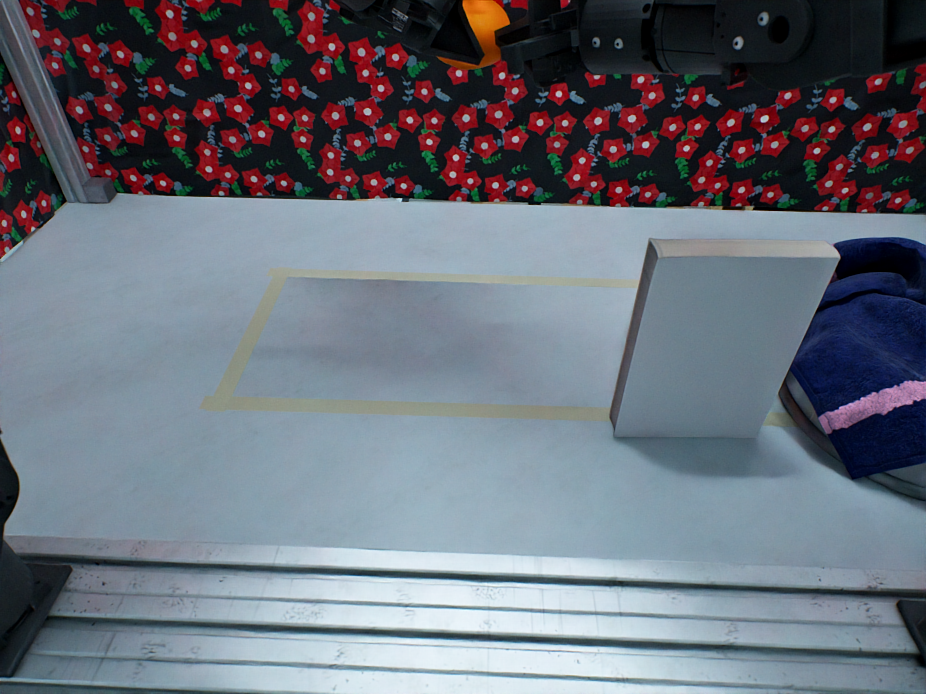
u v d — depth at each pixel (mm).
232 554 427
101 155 876
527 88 799
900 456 498
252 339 663
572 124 823
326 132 841
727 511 504
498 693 361
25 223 817
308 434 563
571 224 851
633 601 403
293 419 577
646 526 493
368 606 400
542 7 433
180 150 864
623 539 484
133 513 499
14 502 350
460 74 786
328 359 640
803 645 383
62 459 540
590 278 753
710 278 451
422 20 441
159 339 663
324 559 425
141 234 825
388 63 785
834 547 480
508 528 491
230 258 782
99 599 402
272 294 724
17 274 753
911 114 792
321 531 488
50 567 413
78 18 760
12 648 373
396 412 584
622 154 841
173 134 849
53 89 811
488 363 637
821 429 553
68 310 700
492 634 388
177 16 756
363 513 500
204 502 507
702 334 485
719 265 444
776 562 470
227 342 659
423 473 531
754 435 560
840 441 524
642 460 543
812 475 532
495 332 675
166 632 394
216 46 779
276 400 595
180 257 783
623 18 404
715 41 352
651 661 375
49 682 365
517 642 390
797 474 532
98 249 796
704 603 403
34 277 748
